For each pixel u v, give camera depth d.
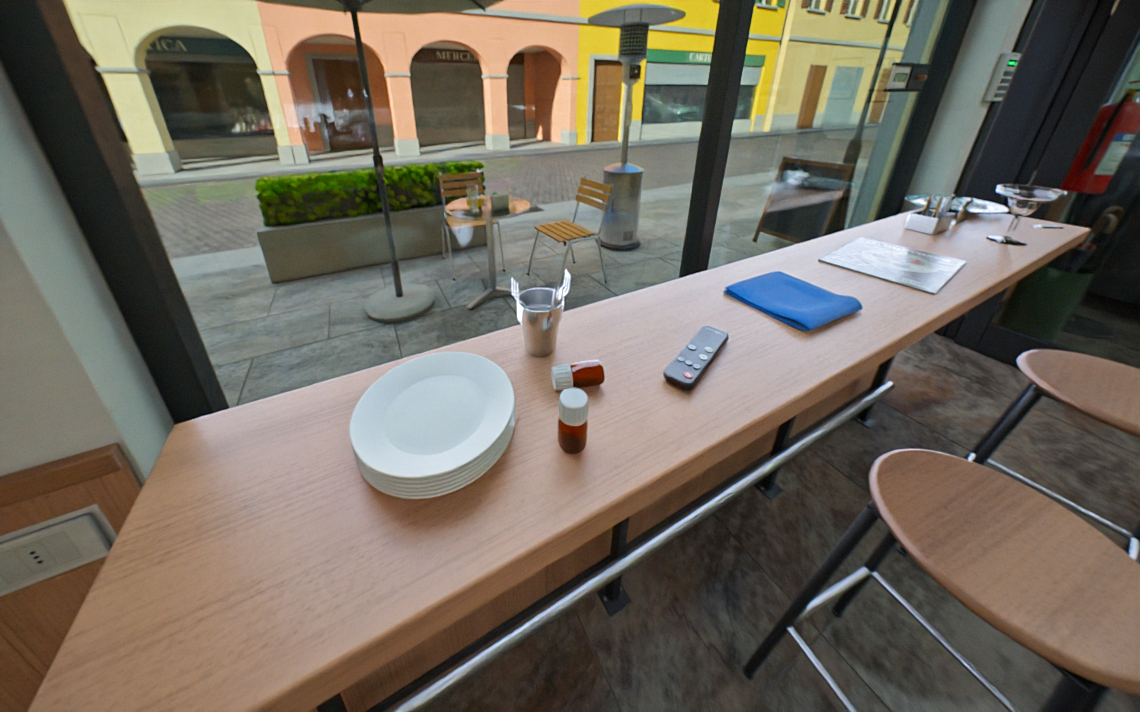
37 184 0.419
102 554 0.510
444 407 0.456
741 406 0.496
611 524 0.390
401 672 0.880
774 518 1.327
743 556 1.219
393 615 0.298
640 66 3.193
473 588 0.318
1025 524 0.629
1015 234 1.088
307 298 2.844
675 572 1.180
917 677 0.962
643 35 3.070
